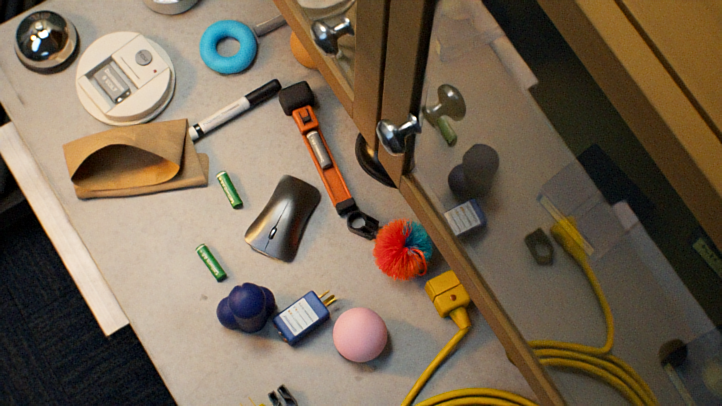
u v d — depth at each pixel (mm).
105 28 1785
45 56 1731
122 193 1701
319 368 1647
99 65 1741
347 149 1739
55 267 2629
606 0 704
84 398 2549
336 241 1699
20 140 1773
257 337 1658
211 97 1757
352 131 1747
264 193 1717
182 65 1771
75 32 1760
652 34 696
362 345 1606
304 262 1690
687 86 687
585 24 708
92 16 1790
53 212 1743
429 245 1655
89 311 2602
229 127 1745
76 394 2551
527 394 1643
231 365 1646
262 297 1584
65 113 1746
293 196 1688
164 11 1781
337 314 1669
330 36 1133
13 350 2575
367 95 1227
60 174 1719
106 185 1698
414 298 1678
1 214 2445
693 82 688
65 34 1739
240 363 1647
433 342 1661
